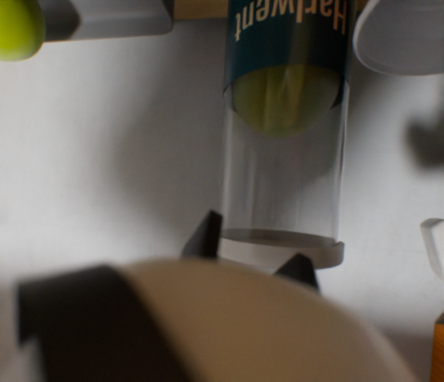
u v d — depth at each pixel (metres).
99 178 0.265
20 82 0.275
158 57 0.253
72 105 0.267
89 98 0.264
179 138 0.252
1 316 0.286
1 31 0.165
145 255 0.260
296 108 0.128
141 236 0.260
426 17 0.111
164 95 0.253
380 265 0.228
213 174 0.248
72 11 0.215
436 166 0.220
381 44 0.111
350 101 0.229
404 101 0.222
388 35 0.111
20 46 0.178
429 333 0.224
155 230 0.258
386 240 0.227
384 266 0.228
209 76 0.246
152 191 0.257
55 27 0.227
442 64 0.112
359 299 0.232
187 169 0.251
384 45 0.112
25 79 0.274
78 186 0.268
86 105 0.265
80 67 0.265
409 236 0.225
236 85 0.140
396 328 0.228
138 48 0.255
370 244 0.229
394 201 0.226
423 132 0.221
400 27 0.111
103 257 0.266
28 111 0.275
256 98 0.131
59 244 0.273
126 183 0.261
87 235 0.268
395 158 0.225
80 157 0.267
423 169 0.222
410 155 0.223
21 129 0.276
